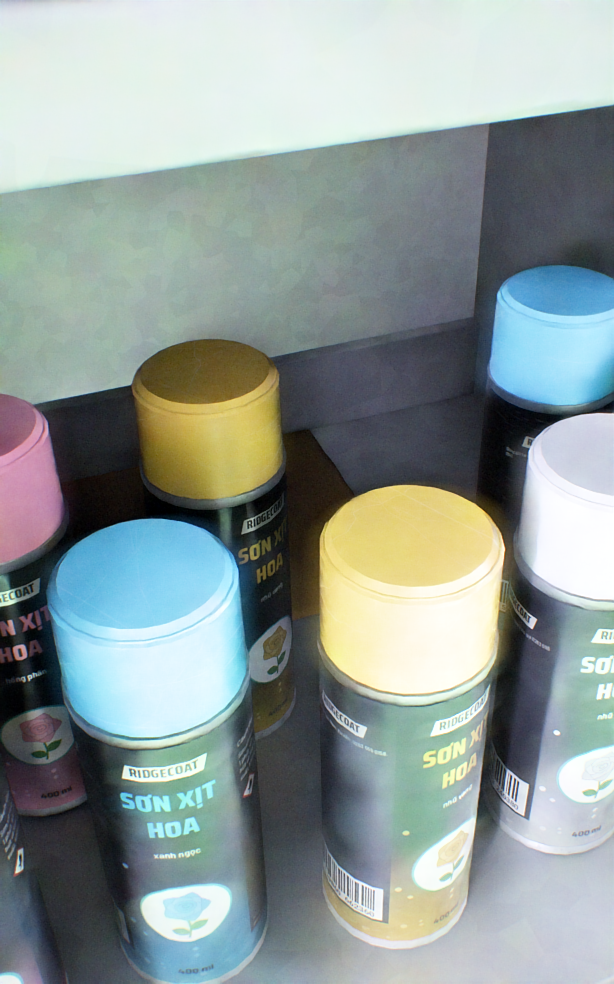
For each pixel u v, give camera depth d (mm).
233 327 1052
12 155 146
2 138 144
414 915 442
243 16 146
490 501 563
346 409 783
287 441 766
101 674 335
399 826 406
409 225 1057
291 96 155
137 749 353
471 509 371
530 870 487
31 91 142
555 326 486
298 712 565
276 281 1040
